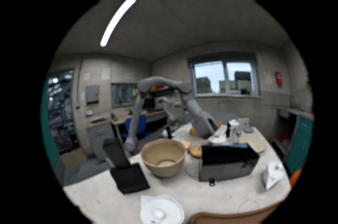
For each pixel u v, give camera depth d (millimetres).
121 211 57
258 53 713
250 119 1181
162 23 712
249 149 186
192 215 80
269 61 598
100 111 1204
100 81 1112
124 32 673
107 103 1345
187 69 1729
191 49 1539
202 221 54
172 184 198
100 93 1165
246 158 151
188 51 1592
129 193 134
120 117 1537
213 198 122
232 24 499
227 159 178
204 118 331
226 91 1449
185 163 303
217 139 363
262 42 484
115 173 138
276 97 712
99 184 113
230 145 243
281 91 583
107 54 1050
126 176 153
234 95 1277
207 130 319
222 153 211
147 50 1513
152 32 909
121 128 1679
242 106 1250
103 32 399
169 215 64
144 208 75
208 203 110
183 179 219
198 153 320
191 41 1293
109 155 127
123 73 1587
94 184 97
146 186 168
